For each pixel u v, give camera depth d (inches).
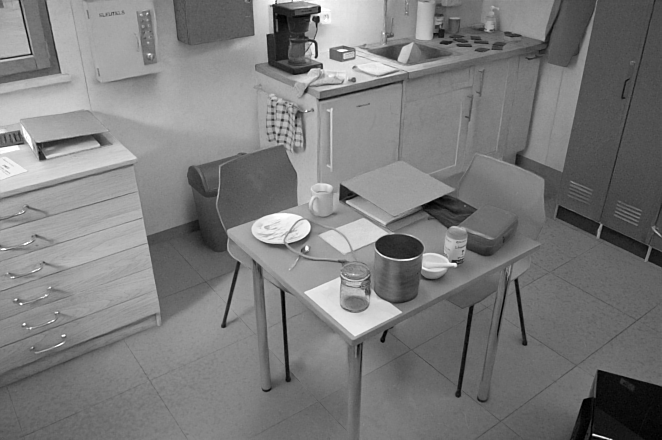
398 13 145.58
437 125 137.07
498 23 159.92
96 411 88.75
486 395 90.02
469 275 70.09
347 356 99.74
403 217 82.05
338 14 135.02
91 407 89.43
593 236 133.93
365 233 78.16
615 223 127.26
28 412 88.31
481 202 97.72
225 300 113.07
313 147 118.02
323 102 113.36
